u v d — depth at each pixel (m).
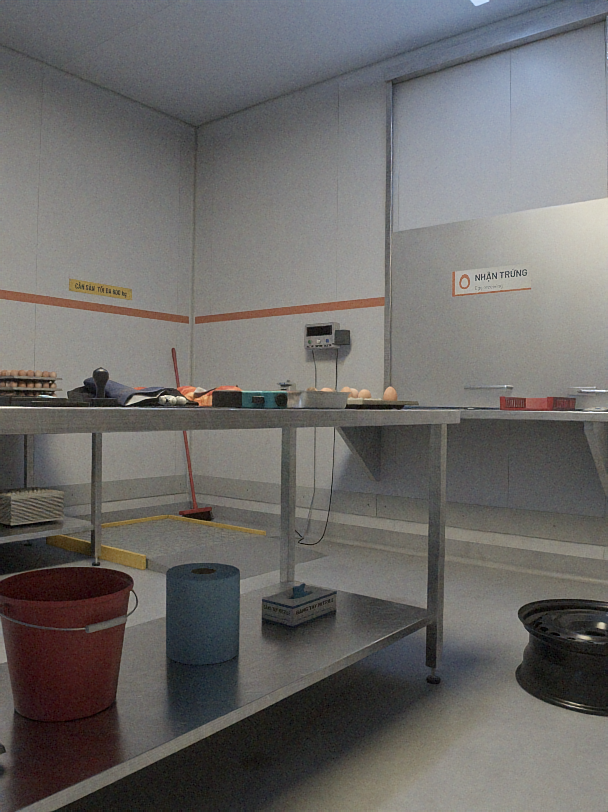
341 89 4.287
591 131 3.318
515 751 1.647
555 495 3.427
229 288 4.900
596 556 3.295
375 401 1.901
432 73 3.879
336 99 4.312
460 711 1.875
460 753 1.639
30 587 1.492
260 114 4.726
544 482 3.463
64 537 3.912
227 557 3.642
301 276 4.482
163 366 4.934
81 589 1.544
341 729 1.765
